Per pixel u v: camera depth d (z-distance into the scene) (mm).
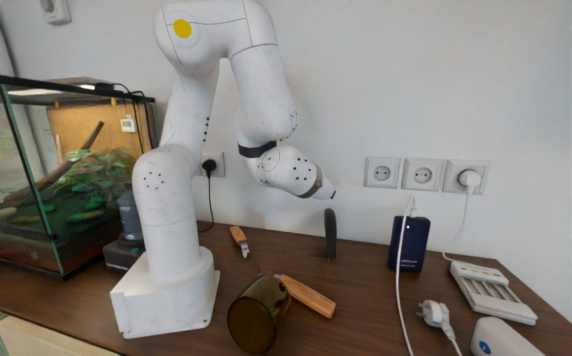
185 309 325
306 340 309
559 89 398
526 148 432
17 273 452
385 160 500
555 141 418
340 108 507
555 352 291
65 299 383
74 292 399
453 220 502
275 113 303
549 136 418
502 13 393
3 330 336
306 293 369
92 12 621
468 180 444
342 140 524
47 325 335
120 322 317
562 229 450
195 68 287
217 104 588
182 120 392
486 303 348
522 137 430
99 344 305
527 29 389
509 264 493
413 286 411
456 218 499
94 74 675
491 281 398
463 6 405
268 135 325
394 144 495
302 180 351
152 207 293
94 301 379
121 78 651
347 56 476
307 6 473
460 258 497
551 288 483
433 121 463
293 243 562
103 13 612
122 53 629
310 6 471
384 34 448
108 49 638
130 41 612
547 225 455
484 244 497
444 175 484
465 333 318
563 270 468
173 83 382
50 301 379
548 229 456
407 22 433
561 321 337
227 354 290
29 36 707
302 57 501
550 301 490
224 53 296
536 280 487
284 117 309
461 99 441
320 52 489
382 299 381
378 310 358
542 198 446
